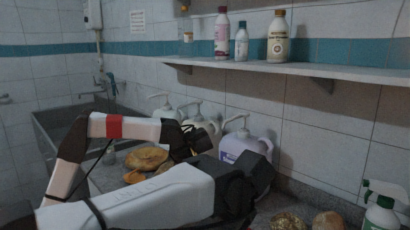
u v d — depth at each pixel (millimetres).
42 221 205
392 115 671
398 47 631
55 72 2272
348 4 693
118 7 1760
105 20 1977
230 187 311
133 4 1593
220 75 1139
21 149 2216
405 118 651
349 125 765
